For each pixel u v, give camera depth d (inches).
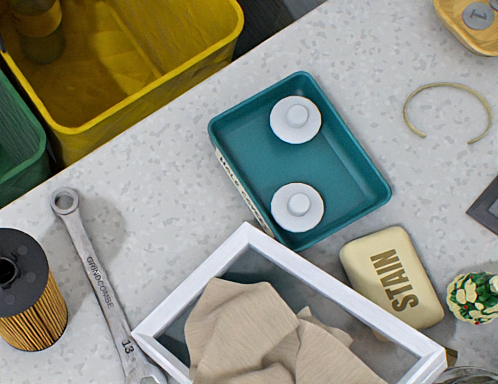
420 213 24.51
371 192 24.47
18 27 41.32
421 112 25.31
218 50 32.00
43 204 24.71
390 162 24.92
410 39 25.92
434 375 19.99
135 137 25.22
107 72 44.23
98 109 43.70
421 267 23.22
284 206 23.91
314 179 24.69
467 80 25.54
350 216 24.30
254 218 24.53
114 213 24.62
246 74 25.70
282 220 23.83
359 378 20.13
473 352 23.47
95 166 25.00
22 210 24.67
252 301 21.11
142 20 41.97
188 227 24.48
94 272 23.92
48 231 24.50
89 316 23.84
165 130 25.27
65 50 44.58
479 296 22.16
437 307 22.86
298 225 23.78
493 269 24.06
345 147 24.70
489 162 24.88
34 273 18.70
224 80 25.66
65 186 24.85
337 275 24.07
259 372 20.11
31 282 18.65
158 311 23.01
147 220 24.55
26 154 37.24
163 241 24.38
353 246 23.33
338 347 20.46
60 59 44.45
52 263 24.25
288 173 24.75
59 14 41.31
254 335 20.99
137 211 24.63
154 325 22.99
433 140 25.08
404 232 23.46
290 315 21.14
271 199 24.55
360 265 23.17
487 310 22.36
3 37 44.80
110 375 23.41
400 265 23.14
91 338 23.68
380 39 25.93
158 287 24.03
